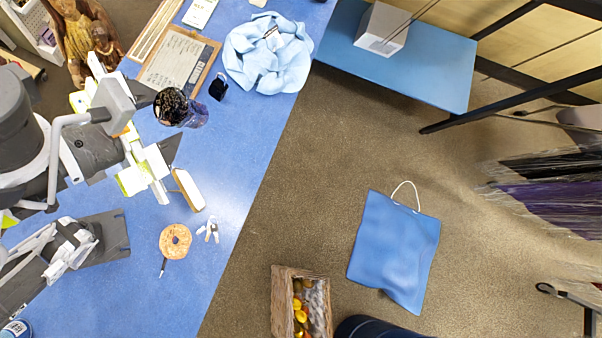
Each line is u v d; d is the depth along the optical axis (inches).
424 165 61.08
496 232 56.72
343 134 63.23
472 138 63.20
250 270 54.05
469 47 59.97
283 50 24.56
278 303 48.68
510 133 63.67
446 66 58.39
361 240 55.44
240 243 55.61
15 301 11.60
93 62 9.33
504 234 56.61
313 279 45.66
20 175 5.85
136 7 74.25
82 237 15.11
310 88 66.92
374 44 57.40
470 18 59.62
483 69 67.71
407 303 50.79
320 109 65.17
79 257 15.61
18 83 5.05
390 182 59.81
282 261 54.62
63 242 14.32
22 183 6.21
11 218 7.63
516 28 57.21
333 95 66.37
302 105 65.46
